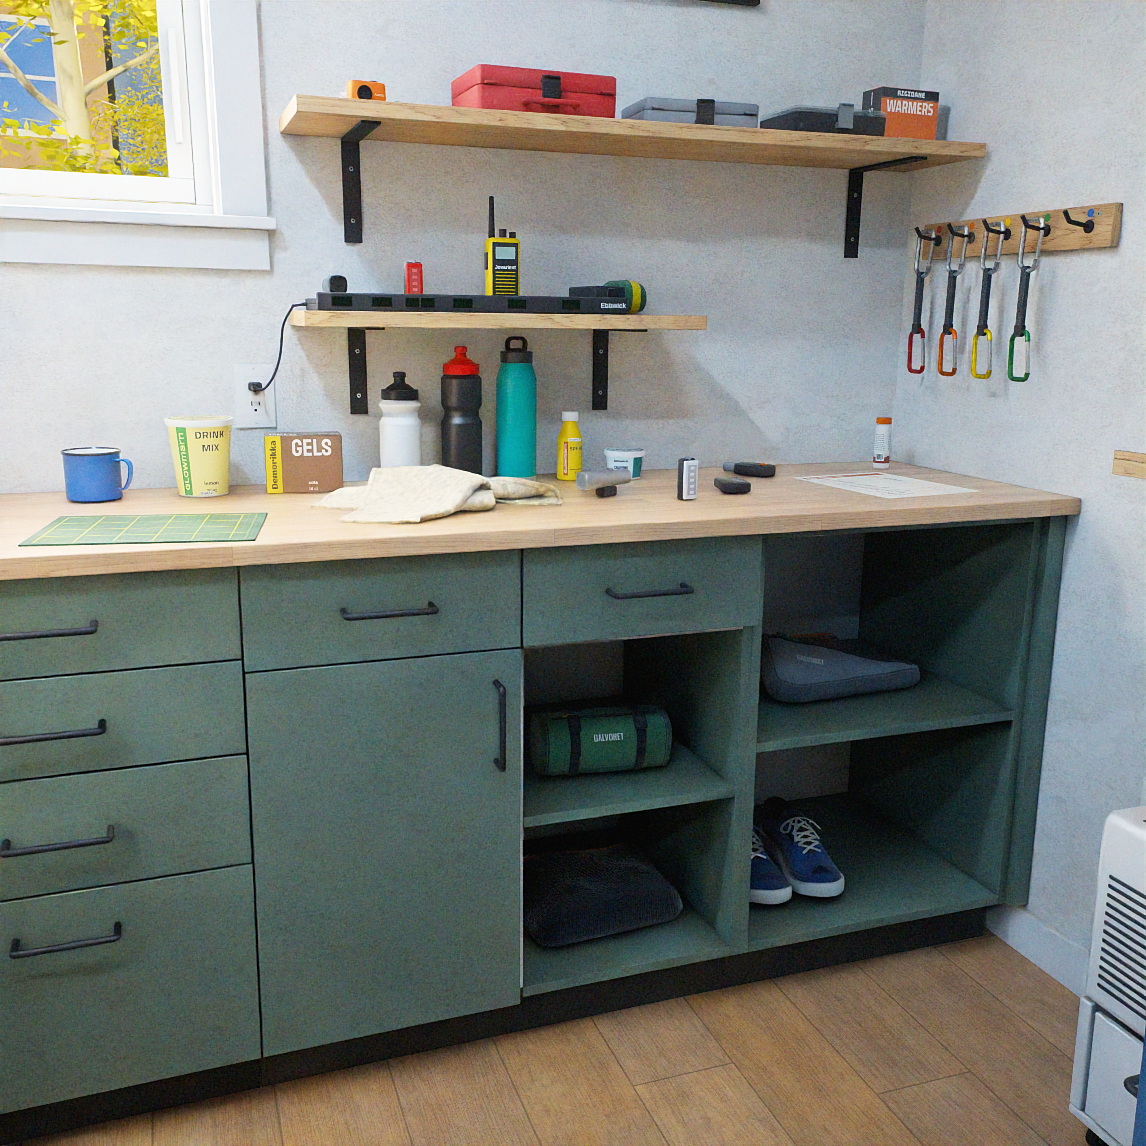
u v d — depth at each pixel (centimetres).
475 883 179.6
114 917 161.3
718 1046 193.2
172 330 197.9
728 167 226.3
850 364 245.1
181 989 166.8
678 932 206.0
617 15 212.7
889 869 230.5
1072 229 197.8
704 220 226.9
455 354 203.0
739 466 226.3
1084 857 207.2
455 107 182.1
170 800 160.5
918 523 191.1
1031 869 220.3
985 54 218.4
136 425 199.1
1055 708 211.3
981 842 224.2
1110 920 162.1
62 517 170.8
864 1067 188.6
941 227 229.9
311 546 157.2
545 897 203.3
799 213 233.6
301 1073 183.9
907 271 244.1
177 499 189.8
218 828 163.6
